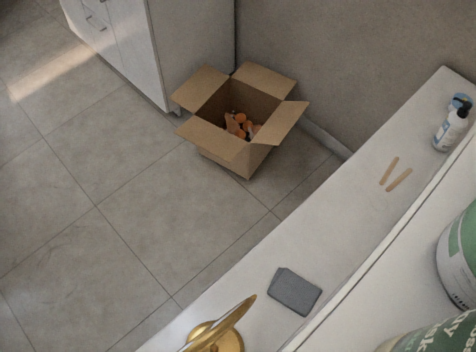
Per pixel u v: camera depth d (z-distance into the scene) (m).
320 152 1.948
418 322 0.181
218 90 1.801
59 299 1.549
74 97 2.203
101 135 2.036
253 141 1.605
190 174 1.888
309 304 0.749
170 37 1.655
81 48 2.460
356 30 1.372
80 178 1.886
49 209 1.791
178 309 1.529
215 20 1.787
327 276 0.789
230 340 0.710
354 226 0.851
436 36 1.128
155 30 1.566
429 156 0.954
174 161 1.932
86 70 2.333
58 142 2.018
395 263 0.199
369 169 0.935
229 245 1.682
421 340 0.128
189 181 1.866
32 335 1.460
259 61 1.973
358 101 1.601
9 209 1.792
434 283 0.191
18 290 1.566
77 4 2.038
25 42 2.537
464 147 0.241
